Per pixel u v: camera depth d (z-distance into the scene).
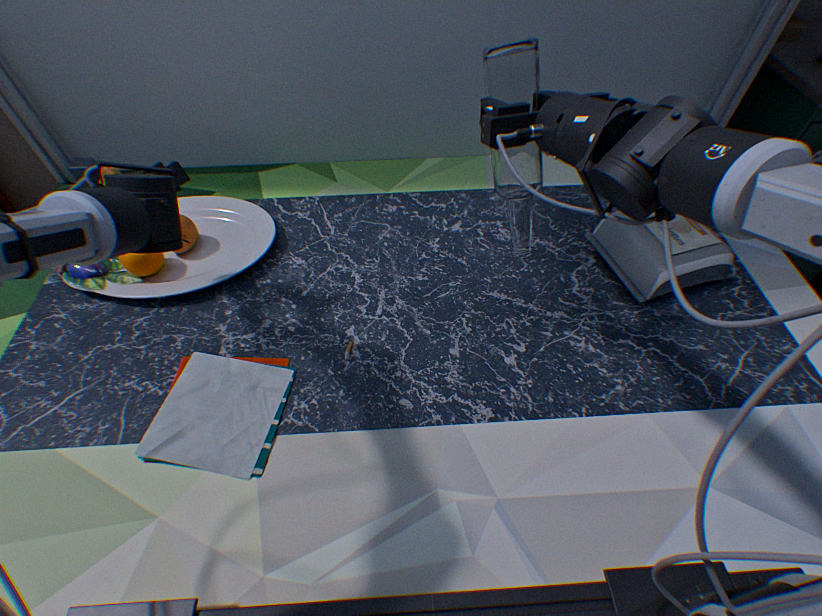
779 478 0.567
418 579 0.502
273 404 0.626
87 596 0.495
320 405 0.629
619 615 0.442
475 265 0.790
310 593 0.495
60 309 0.736
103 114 0.871
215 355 0.675
